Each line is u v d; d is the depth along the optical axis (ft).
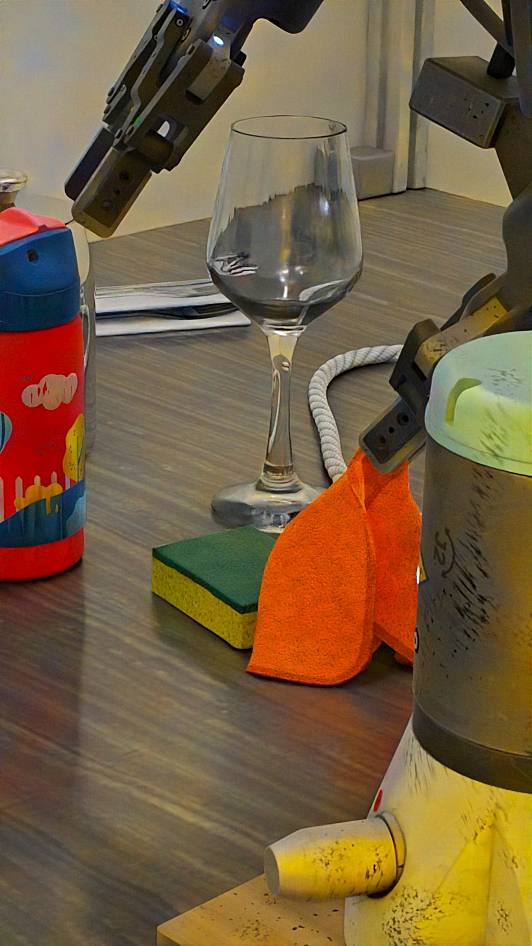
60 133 5.213
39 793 2.800
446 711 2.216
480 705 2.179
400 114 5.860
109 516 3.694
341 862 2.254
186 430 4.109
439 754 2.244
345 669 3.112
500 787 2.198
